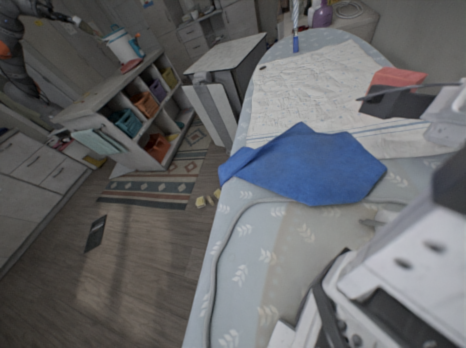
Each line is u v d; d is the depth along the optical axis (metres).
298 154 0.269
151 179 1.803
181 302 0.977
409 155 0.228
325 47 0.499
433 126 0.172
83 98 1.391
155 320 0.964
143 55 1.684
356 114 0.303
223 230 0.252
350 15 0.694
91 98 1.272
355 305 0.086
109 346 0.960
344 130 0.291
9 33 0.979
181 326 0.905
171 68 1.894
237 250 0.228
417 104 0.167
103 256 1.377
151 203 1.572
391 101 0.177
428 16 0.413
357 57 0.415
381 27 0.617
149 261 1.210
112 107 1.448
